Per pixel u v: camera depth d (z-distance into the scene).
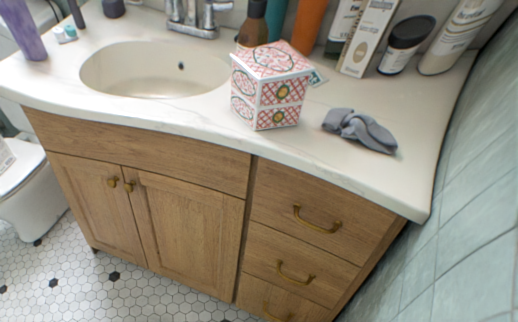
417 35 0.577
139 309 1.301
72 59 0.680
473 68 0.604
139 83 0.819
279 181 0.595
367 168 0.482
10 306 1.320
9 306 1.320
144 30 0.743
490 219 0.296
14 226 1.347
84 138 0.709
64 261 1.410
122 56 0.754
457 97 0.573
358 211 0.554
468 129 0.458
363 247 0.629
